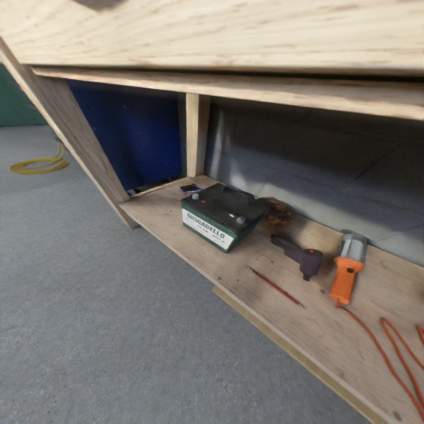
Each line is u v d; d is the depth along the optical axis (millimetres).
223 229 362
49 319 463
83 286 544
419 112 54
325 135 455
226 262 432
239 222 346
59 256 627
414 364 291
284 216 514
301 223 597
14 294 507
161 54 88
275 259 454
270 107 497
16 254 618
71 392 359
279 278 407
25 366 385
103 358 407
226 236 375
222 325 487
